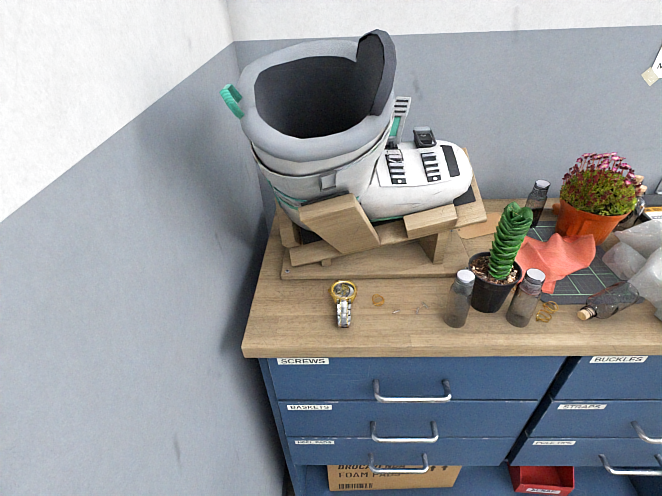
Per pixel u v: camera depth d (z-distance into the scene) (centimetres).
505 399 67.6
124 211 33.7
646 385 63.1
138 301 35.7
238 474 67.3
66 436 26.3
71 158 27.3
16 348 22.4
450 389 61.5
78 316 27.7
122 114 33.7
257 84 34.8
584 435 74.9
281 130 44.4
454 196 56.2
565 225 71.3
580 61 70.1
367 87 36.5
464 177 55.2
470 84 73.0
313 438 78.0
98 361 29.8
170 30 43.5
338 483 108.1
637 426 70.0
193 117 49.7
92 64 29.8
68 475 26.4
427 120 77.7
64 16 26.9
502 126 78.2
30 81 23.8
